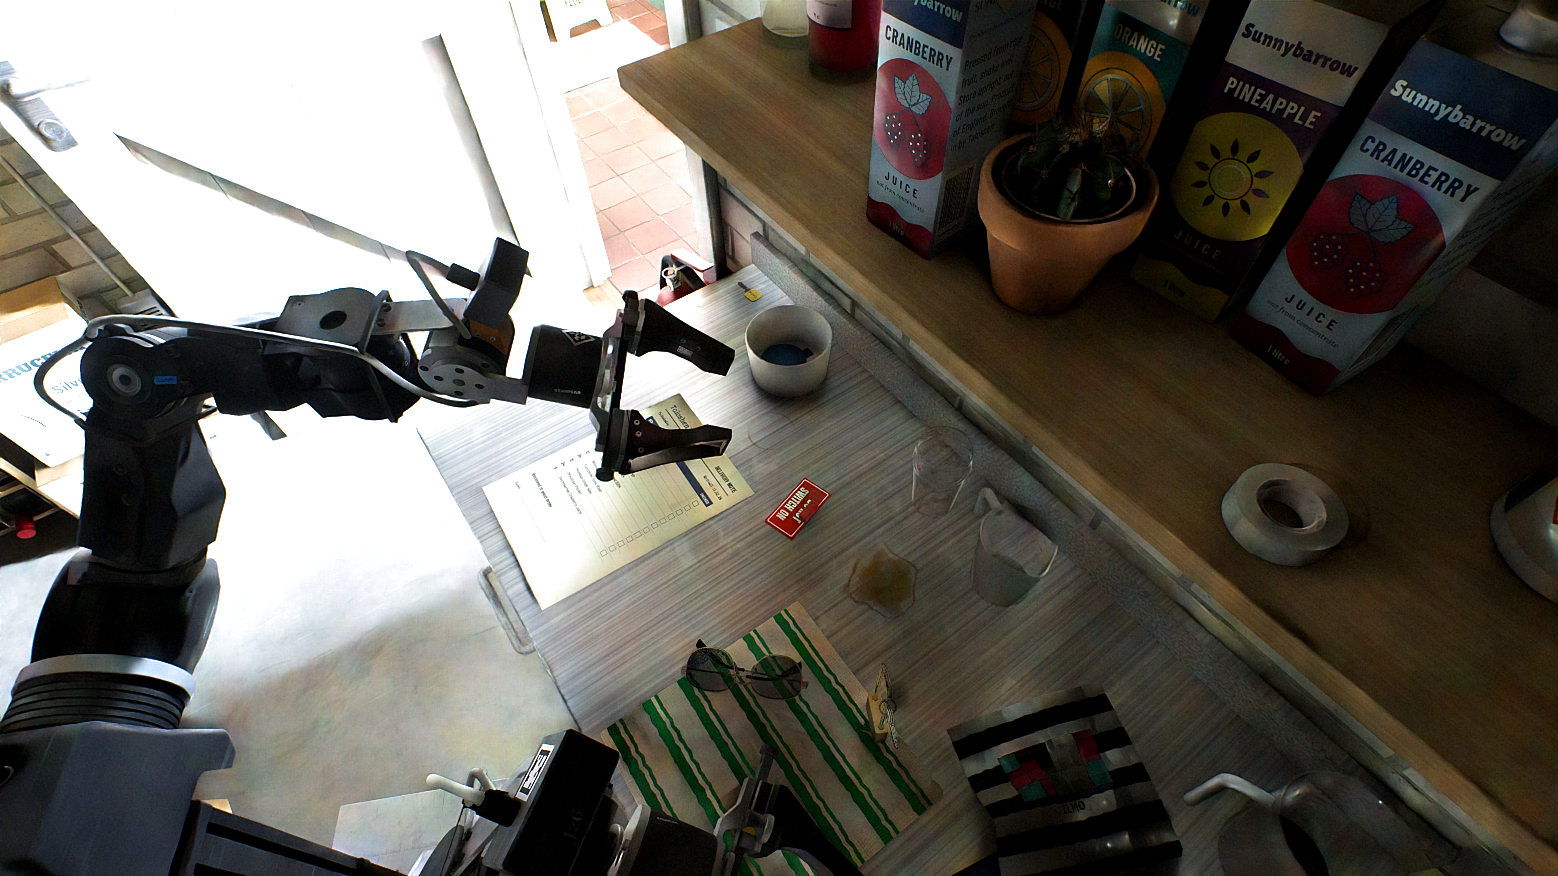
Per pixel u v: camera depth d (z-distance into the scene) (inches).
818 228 24.09
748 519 38.76
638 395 43.88
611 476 21.28
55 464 74.10
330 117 70.12
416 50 70.71
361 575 76.96
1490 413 19.14
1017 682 33.52
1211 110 18.15
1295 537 16.38
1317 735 29.74
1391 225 16.30
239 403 21.12
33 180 68.41
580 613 35.89
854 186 25.35
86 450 21.69
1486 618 15.99
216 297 73.52
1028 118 22.70
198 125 64.87
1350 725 28.93
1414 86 14.97
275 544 79.34
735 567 37.15
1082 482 18.96
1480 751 14.46
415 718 68.34
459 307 20.98
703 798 30.93
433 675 70.63
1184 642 33.00
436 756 66.36
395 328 20.68
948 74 18.64
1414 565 16.73
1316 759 29.99
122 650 23.15
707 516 38.84
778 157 26.44
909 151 21.04
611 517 38.93
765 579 36.73
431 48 71.32
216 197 68.97
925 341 21.64
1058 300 20.87
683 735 32.44
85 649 22.84
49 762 19.57
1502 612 16.06
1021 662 34.05
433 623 73.69
